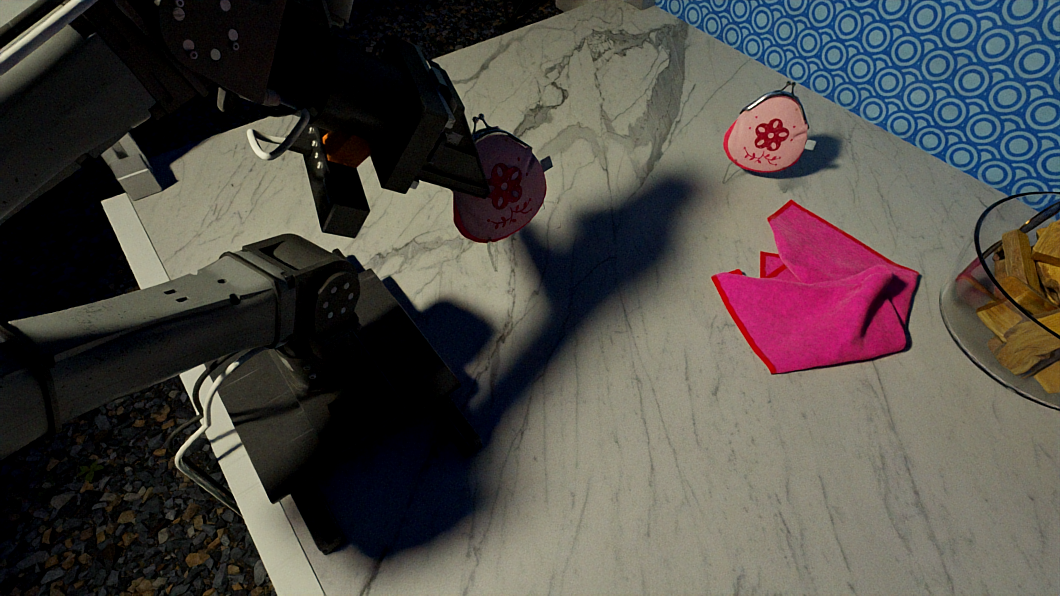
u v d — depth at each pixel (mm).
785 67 927
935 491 514
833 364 594
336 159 416
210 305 373
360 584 457
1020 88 698
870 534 490
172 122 1976
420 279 653
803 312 619
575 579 462
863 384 580
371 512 491
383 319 585
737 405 562
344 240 688
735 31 969
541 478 513
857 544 484
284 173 761
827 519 496
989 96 726
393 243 687
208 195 731
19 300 1501
